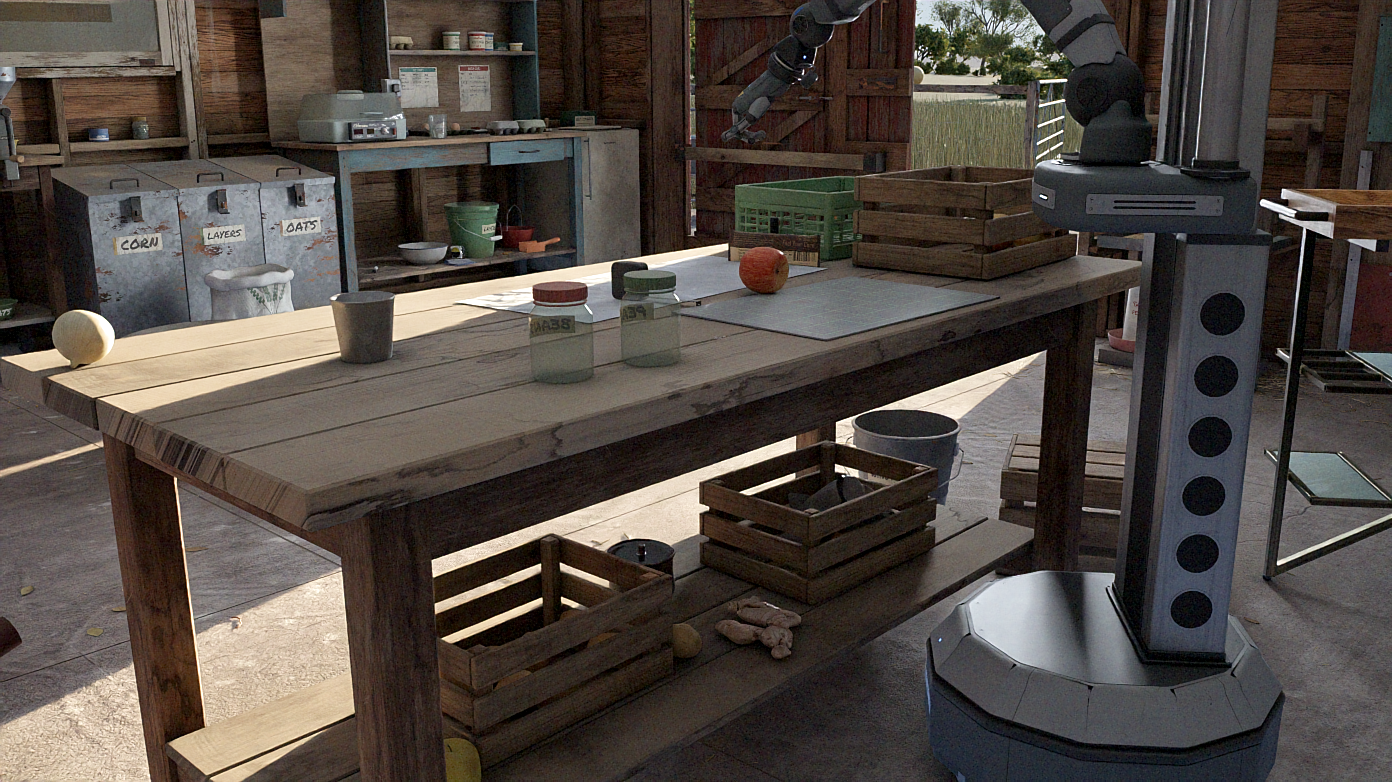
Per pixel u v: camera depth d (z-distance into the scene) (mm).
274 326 1788
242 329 1769
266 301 4886
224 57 5788
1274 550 2768
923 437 3024
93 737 2154
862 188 2247
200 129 5671
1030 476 2762
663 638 1880
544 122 7166
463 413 1317
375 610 1226
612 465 1453
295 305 5440
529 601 2027
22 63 5061
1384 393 2478
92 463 3712
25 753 2100
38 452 3825
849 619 2105
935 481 2369
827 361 1609
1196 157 1640
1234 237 1695
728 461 3697
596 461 1432
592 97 7335
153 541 1667
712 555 2312
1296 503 3294
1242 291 1714
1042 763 1808
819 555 2141
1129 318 4865
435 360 1564
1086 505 2736
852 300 1940
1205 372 1748
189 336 1724
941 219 2155
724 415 1589
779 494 2463
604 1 7222
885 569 2298
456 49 6484
